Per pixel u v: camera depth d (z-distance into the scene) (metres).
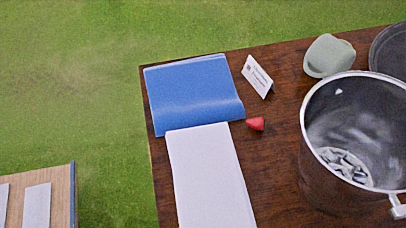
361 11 2.182
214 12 2.217
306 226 0.658
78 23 2.173
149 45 2.078
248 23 2.154
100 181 1.604
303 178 0.628
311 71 0.795
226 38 2.091
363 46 0.898
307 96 0.561
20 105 1.870
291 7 2.221
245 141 0.759
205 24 2.161
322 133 0.701
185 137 0.722
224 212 0.635
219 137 0.719
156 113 0.787
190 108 0.787
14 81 1.960
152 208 1.545
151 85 0.842
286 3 2.223
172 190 0.704
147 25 2.171
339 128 0.693
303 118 0.578
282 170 0.720
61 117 1.820
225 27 2.141
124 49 2.067
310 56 0.803
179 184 0.666
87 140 1.741
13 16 2.252
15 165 1.679
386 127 0.635
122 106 1.846
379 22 2.126
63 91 1.912
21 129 1.788
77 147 1.722
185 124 0.768
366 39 0.911
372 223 0.657
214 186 0.662
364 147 0.697
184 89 0.833
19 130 1.785
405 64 0.855
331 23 2.133
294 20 2.157
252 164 0.730
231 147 0.706
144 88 0.845
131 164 1.664
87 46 2.089
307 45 0.905
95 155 1.695
